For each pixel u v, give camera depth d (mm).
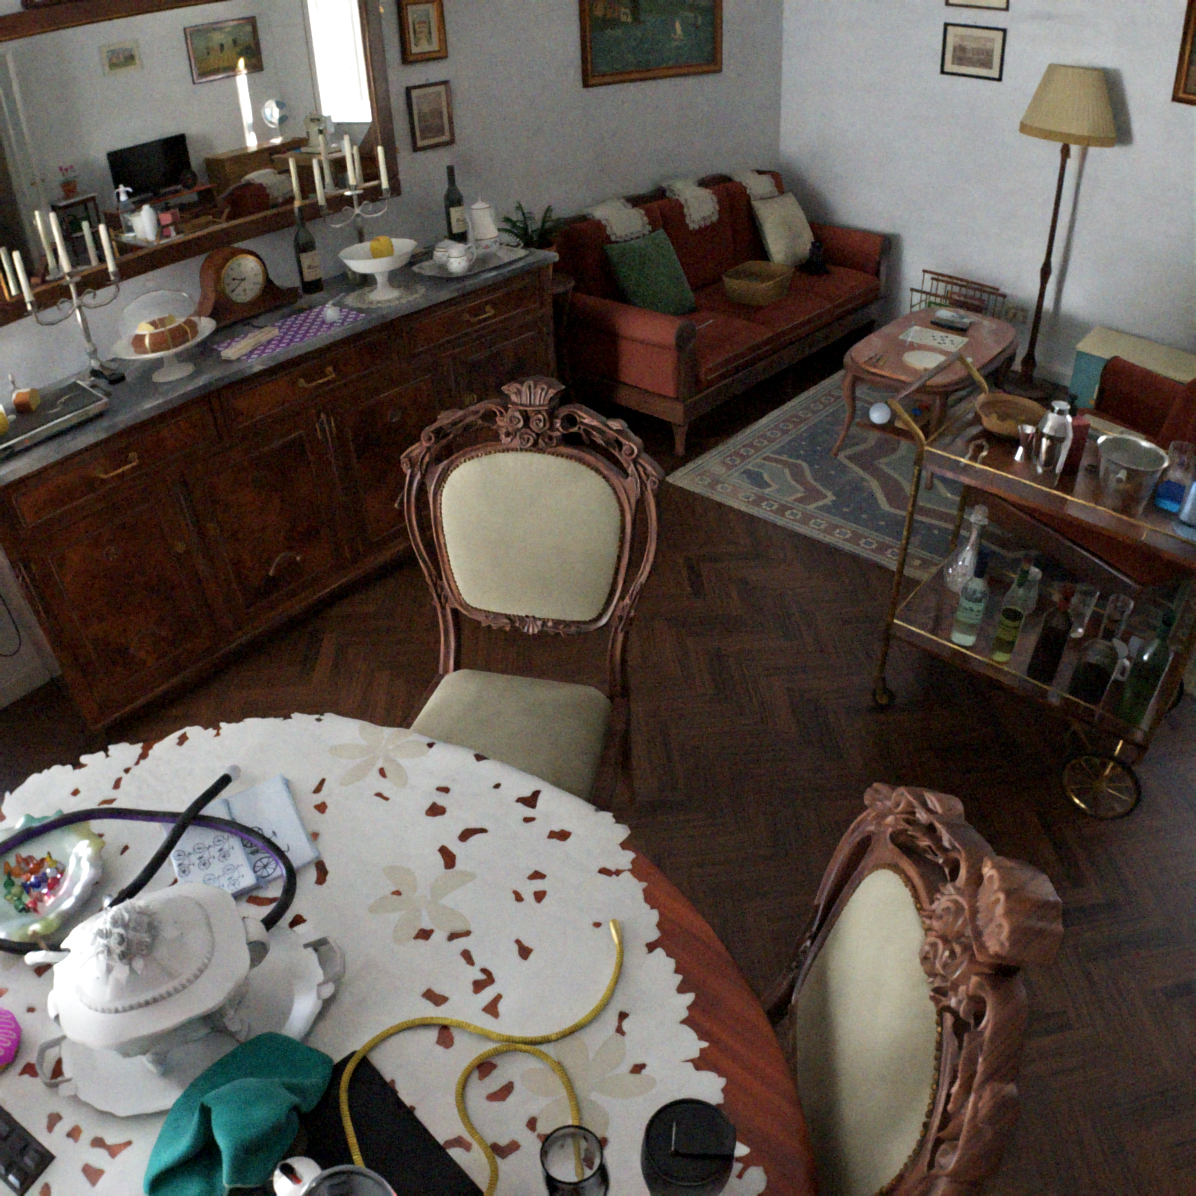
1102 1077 1556
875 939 950
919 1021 814
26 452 1962
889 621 2300
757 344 3714
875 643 2693
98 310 2373
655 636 2760
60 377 2361
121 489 2180
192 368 2299
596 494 1736
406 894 1124
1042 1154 1447
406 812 1236
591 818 1216
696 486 3480
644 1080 914
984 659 2156
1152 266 3665
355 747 1336
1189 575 2583
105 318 2400
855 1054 900
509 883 1136
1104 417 2960
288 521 2638
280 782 1268
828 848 2089
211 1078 877
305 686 2624
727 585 2960
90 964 831
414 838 1198
